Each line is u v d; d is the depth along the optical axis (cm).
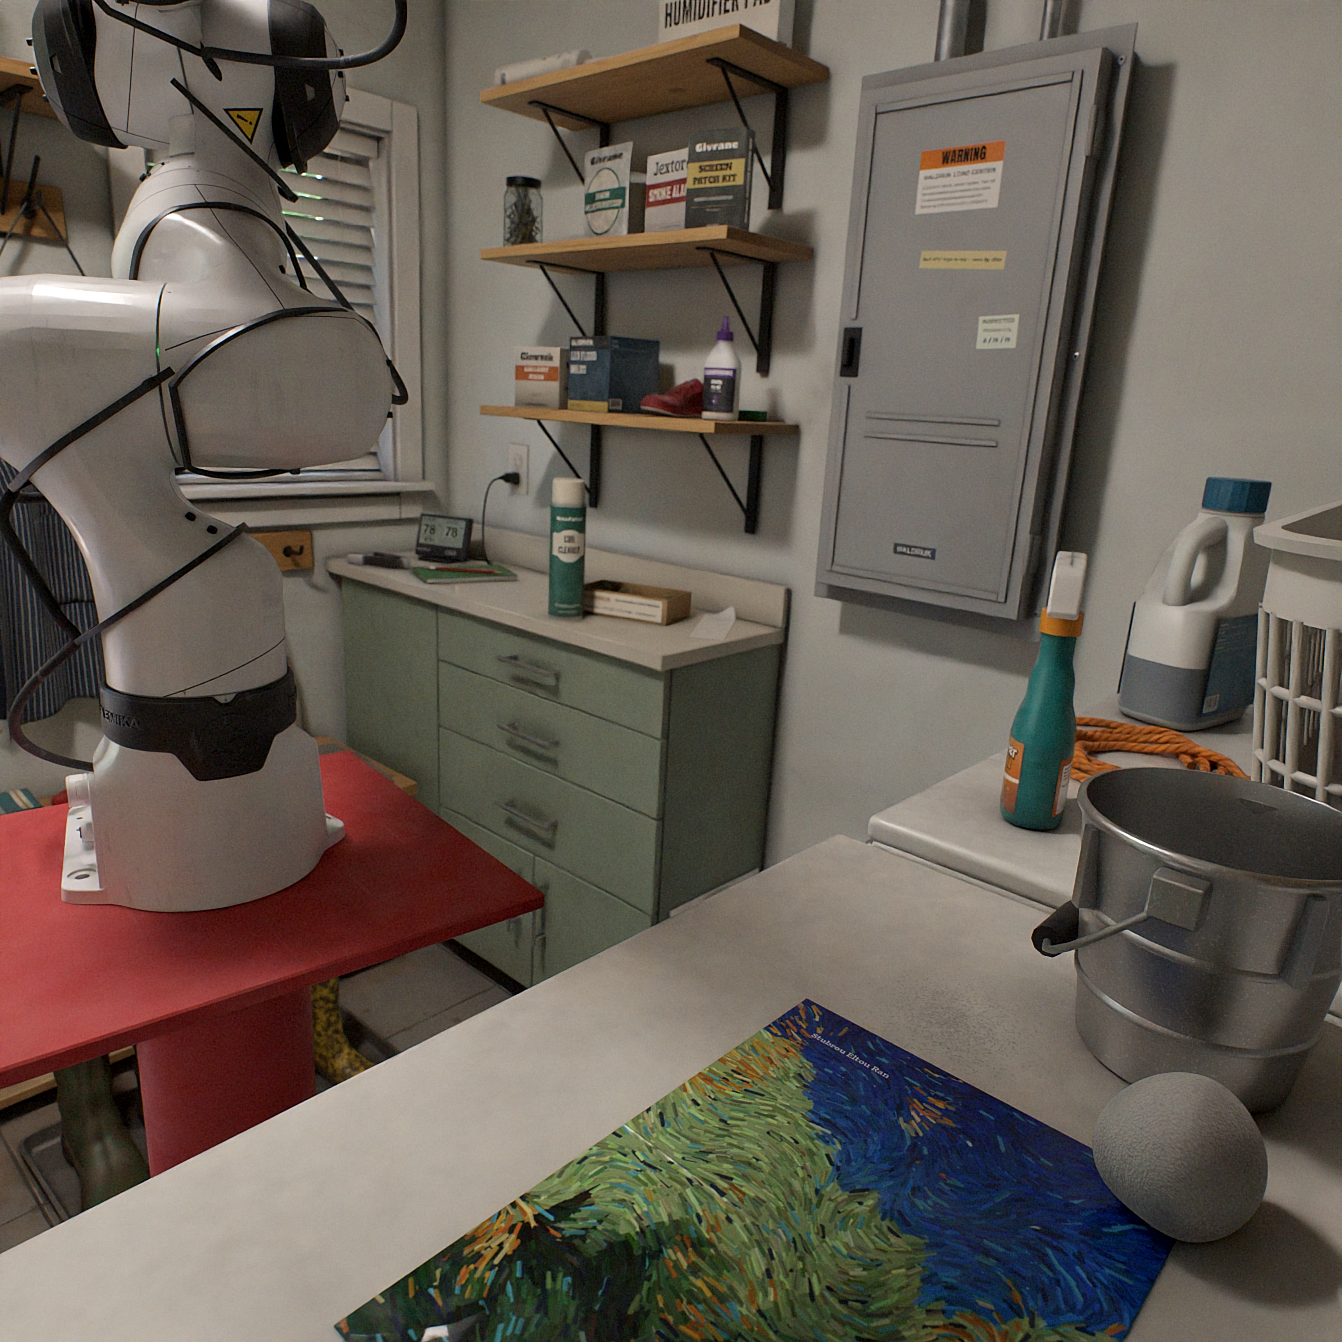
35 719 192.4
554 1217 40.9
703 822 184.6
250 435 59.4
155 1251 38.4
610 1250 39.5
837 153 166.8
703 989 57.5
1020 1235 41.3
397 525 248.8
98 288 56.6
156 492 59.8
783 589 185.8
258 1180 42.0
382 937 61.9
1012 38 144.8
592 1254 39.2
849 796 186.5
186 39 70.7
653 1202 41.9
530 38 211.2
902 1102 48.8
